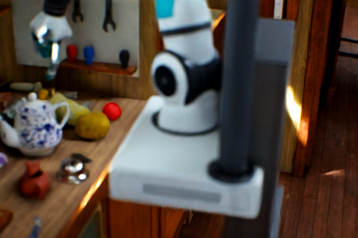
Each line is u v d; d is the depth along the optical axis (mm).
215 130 1264
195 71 1182
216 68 1218
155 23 1867
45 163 1639
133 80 1981
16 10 1940
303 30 2958
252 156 1166
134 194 1152
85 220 1466
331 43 4669
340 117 3997
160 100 1380
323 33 3037
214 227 2912
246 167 1105
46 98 1966
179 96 1201
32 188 1475
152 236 2170
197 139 1228
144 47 1915
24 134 1619
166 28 1177
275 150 1151
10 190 1520
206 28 1174
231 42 981
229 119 1047
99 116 1740
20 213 1437
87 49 1908
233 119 1045
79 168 1555
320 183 3284
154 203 1157
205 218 2972
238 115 1041
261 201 1213
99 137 1753
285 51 1113
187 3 1146
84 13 1893
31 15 1937
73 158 1563
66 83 2044
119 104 1970
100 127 1730
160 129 1256
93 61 1964
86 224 1536
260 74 1082
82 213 1439
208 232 2876
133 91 2001
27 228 1388
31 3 1916
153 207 2120
